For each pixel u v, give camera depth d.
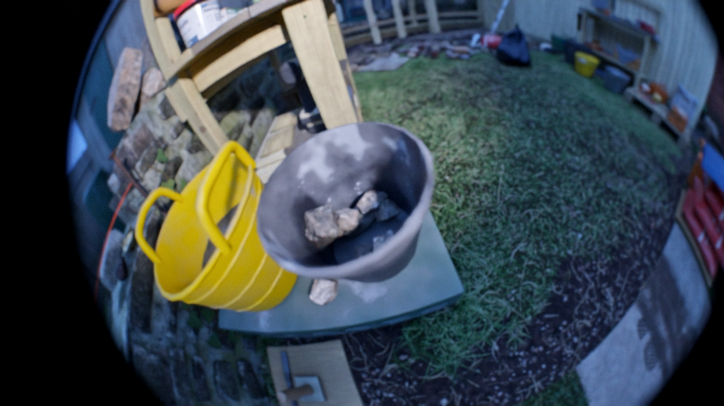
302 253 0.239
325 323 0.254
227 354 0.228
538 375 0.241
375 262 0.155
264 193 0.230
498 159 0.781
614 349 0.179
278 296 0.256
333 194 0.365
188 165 0.366
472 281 0.477
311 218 0.284
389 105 1.256
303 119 0.507
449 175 0.762
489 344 0.345
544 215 0.561
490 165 0.762
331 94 0.398
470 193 0.686
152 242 0.172
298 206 0.294
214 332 0.218
